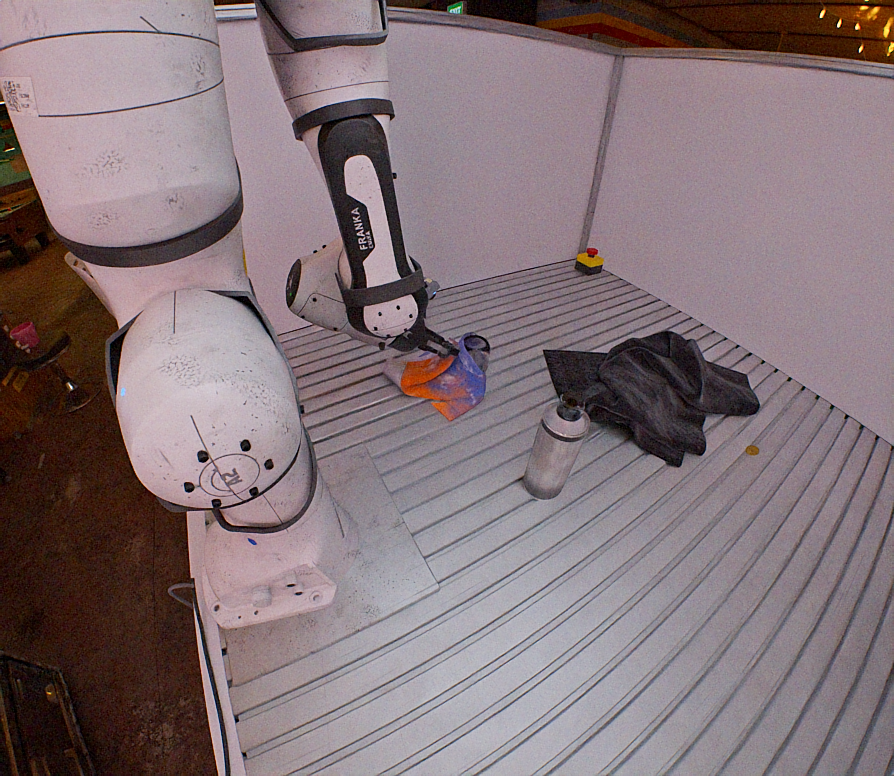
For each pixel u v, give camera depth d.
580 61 0.812
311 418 0.667
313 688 0.343
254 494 0.186
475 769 0.293
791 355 0.741
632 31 3.317
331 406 0.703
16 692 0.655
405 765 0.296
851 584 0.383
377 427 0.652
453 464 0.595
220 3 3.123
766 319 0.775
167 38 0.115
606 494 0.539
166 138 0.135
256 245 0.734
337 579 0.420
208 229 0.184
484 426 0.653
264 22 0.223
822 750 0.254
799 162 0.594
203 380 0.159
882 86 0.417
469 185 0.899
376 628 0.398
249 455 0.172
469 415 0.676
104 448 1.670
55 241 5.100
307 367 0.784
